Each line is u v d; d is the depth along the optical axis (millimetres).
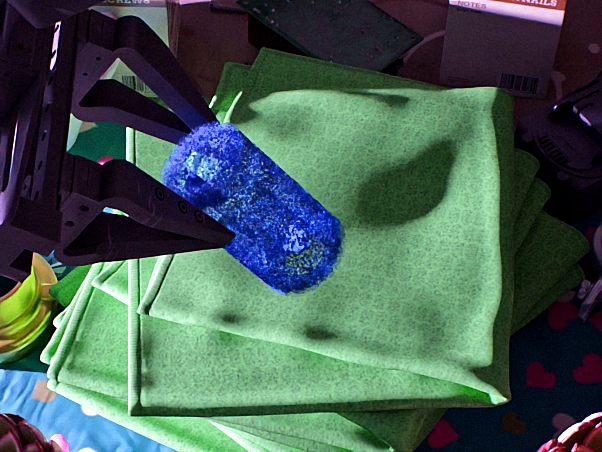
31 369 1031
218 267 945
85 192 601
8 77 596
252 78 1058
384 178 986
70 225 617
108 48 646
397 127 1012
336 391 893
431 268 940
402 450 882
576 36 1177
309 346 906
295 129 1016
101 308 962
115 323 955
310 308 921
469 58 1122
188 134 681
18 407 1015
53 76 627
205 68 1175
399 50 1130
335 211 971
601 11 1191
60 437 1001
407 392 890
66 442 999
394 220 968
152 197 616
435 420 980
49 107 618
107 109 676
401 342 904
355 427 899
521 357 1016
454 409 997
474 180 983
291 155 1000
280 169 673
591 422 869
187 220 632
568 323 1029
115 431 1001
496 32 1093
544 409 993
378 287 931
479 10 1080
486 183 979
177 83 662
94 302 964
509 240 951
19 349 1025
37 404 1016
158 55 656
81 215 610
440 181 986
